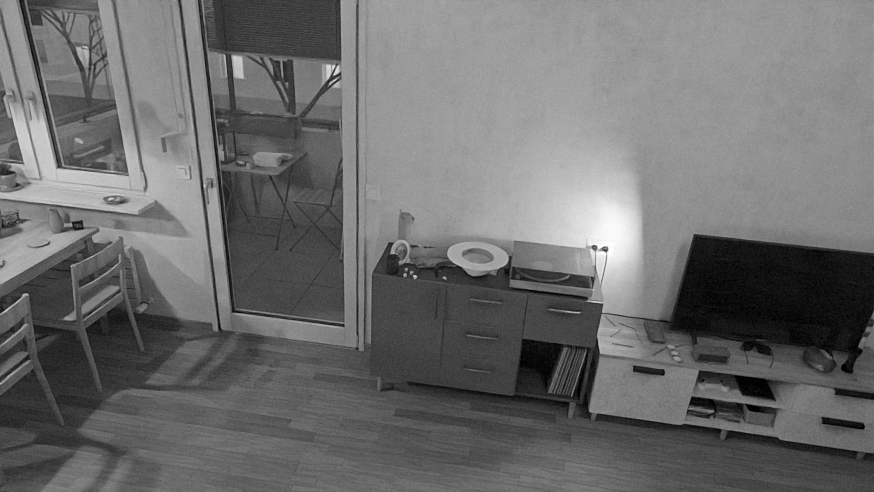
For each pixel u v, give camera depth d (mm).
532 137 3059
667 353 3096
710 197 3057
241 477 2817
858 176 2909
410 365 3270
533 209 3224
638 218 3160
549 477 2930
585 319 2988
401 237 3240
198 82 3198
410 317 3137
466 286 3009
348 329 3744
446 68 2976
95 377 3262
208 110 3262
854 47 2679
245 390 3380
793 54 2725
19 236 3348
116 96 3302
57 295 3336
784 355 3147
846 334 3083
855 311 3023
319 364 3638
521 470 2960
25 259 3111
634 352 3086
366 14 2922
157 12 3070
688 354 3100
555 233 3265
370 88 3074
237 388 3392
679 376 3058
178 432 3056
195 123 3323
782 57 2737
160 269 3758
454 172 3201
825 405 3005
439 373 3265
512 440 3145
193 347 3719
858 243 3047
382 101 3094
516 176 3160
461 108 3049
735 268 3019
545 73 2917
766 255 2966
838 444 3091
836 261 2928
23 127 3470
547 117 3005
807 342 3134
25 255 3150
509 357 3152
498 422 3264
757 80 2793
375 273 3078
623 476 2966
